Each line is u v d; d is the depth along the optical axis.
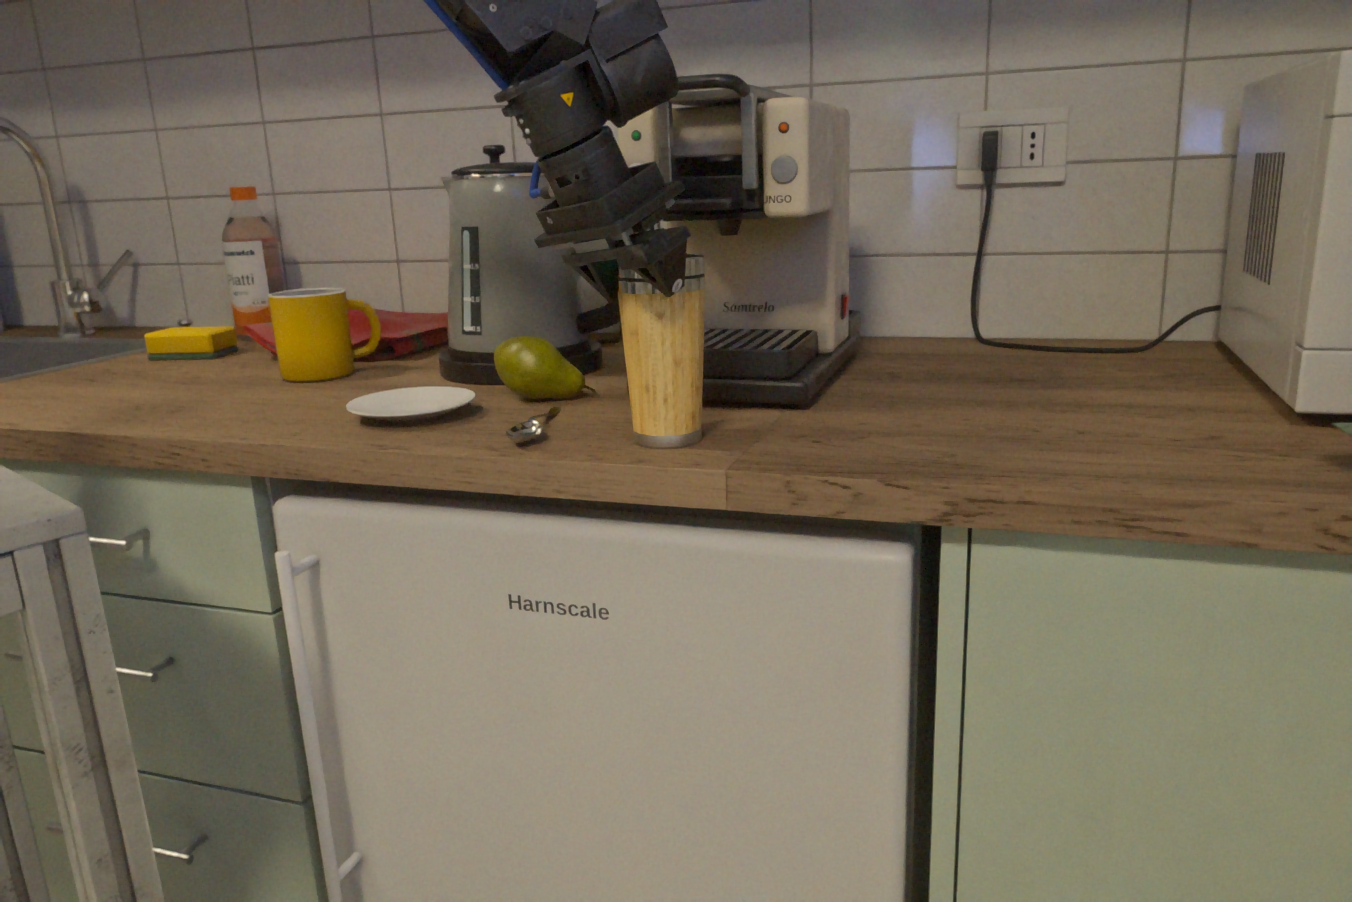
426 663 0.861
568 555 0.785
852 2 1.153
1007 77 1.122
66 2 1.506
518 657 0.827
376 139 1.398
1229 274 1.027
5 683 1.072
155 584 0.959
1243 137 0.994
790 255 0.969
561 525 0.785
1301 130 0.777
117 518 0.952
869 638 0.721
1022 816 0.732
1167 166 1.094
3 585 0.586
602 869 0.858
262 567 0.909
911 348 1.164
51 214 1.505
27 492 0.645
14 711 1.080
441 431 0.861
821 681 0.742
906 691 0.728
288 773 0.968
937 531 0.908
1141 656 0.673
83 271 1.634
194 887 1.060
